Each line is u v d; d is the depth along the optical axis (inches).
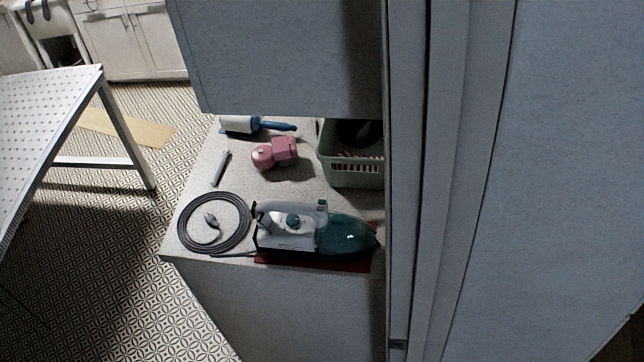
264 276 47.42
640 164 26.66
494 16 16.01
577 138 26.22
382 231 47.14
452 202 24.15
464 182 22.89
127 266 90.03
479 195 23.43
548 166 28.39
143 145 112.62
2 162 64.61
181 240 48.28
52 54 132.84
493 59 17.42
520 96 24.84
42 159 63.86
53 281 88.63
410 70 18.54
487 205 32.14
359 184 50.02
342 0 23.43
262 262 45.87
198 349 77.76
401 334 37.50
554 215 31.81
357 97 28.20
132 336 79.88
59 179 108.30
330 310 51.03
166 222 96.48
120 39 115.01
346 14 24.04
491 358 53.12
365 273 44.29
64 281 88.50
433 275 28.95
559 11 20.48
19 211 58.29
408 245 27.64
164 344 78.64
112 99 83.74
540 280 38.48
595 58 21.93
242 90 29.11
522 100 25.02
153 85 128.61
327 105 29.04
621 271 35.91
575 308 41.59
